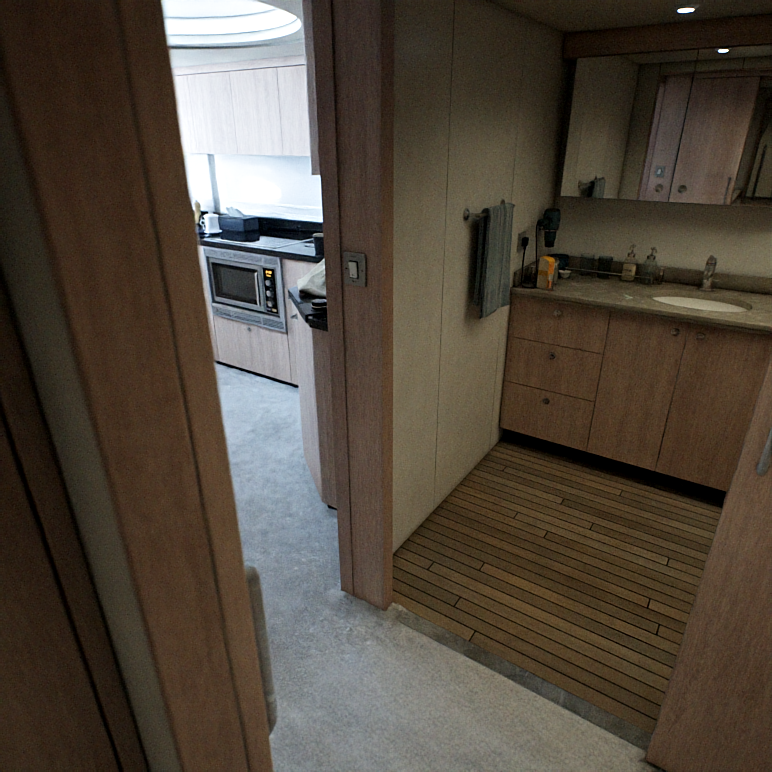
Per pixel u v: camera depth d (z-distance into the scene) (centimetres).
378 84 125.6
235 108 350.7
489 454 288.4
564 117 269.3
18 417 32.9
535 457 285.5
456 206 197.9
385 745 152.4
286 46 278.8
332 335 160.5
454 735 154.8
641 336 237.8
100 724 43.4
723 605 120.0
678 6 191.1
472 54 182.7
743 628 119.3
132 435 32.1
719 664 125.5
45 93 24.4
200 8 250.9
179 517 36.5
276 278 334.2
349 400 166.9
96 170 26.9
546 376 269.0
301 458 286.0
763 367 216.5
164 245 31.8
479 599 199.6
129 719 45.8
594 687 167.9
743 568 114.8
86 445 32.5
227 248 346.5
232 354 383.6
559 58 246.5
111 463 31.3
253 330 362.3
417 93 161.7
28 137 24.2
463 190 199.5
